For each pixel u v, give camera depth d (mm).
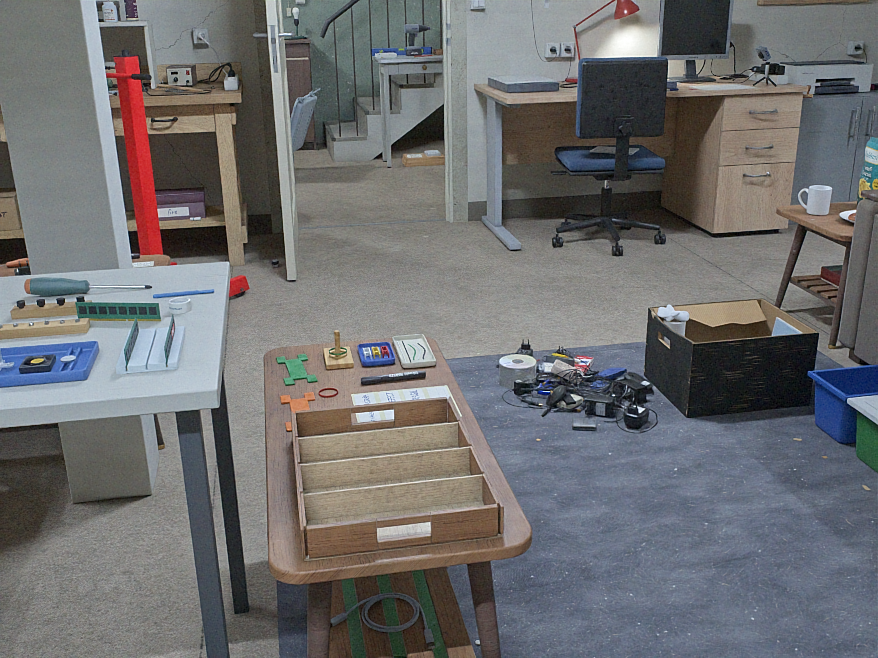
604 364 3141
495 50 4810
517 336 3422
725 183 4556
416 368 2000
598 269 4201
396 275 4171
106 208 2125
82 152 2074
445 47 4795
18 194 2079
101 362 1272
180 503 2352
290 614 1918
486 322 3569
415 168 6604
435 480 1445
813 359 2755
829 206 3345
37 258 2135
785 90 4426
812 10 5051
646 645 1808
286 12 7365
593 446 2587
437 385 1913
